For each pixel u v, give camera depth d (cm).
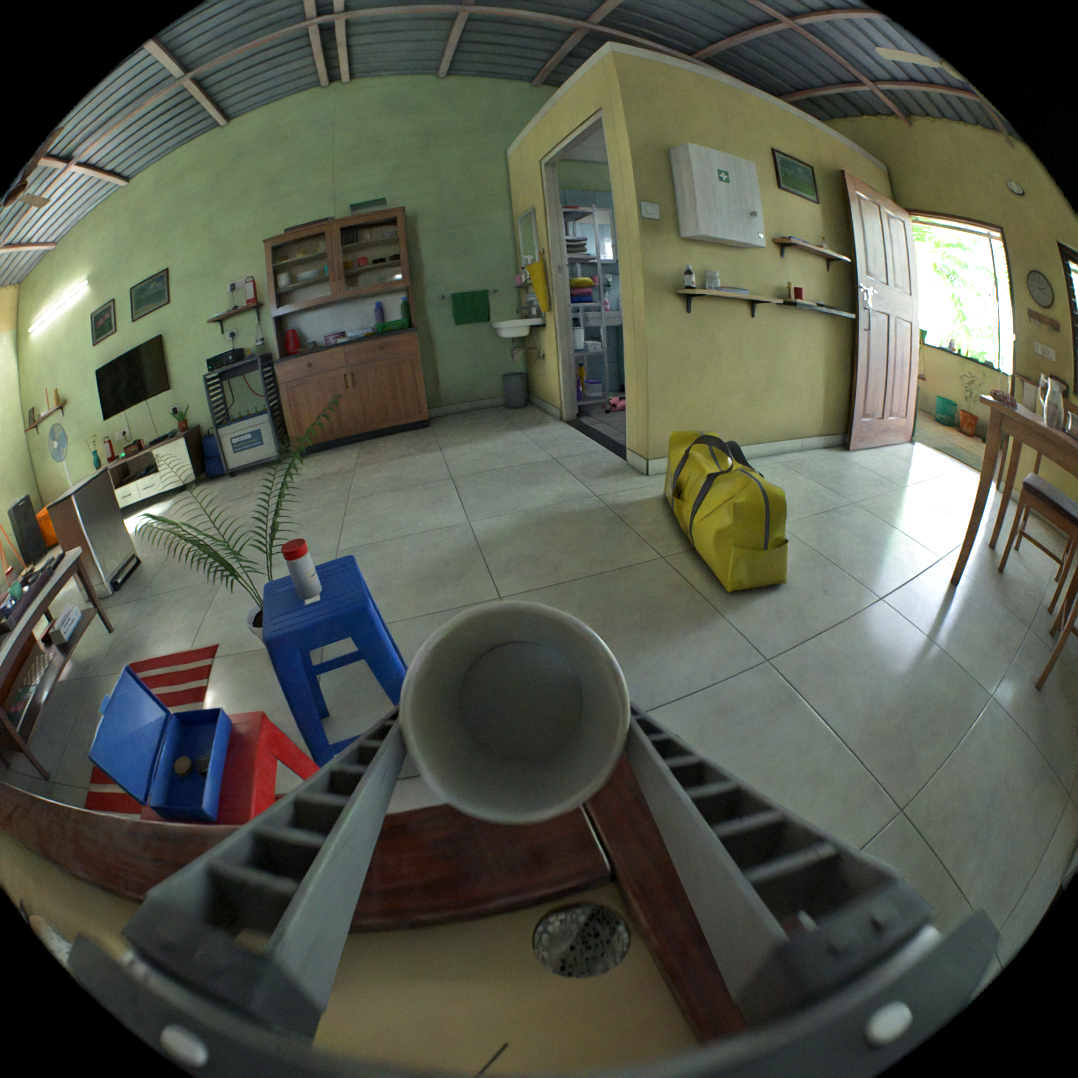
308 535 202.1
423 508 215.8
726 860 5.3
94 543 153.6
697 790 7.6
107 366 247.8
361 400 329.5
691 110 136.4
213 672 118.4
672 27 123.9
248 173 224.7
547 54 194.3
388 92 223.5
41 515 234.9
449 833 18.4
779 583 137.2
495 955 13.6
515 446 289.4
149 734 38.6
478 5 112.8
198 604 154.4
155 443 290.0
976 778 54.0
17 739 47.8
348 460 305.0
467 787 11.7
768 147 152.5
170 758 39.7
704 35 123.2
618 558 162.3
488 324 368.5
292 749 53.9
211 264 257.9
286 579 80.3
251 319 298.6
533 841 17.8
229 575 104.9
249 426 305.7
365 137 246.3
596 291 378.3
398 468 274.2
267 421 310.1
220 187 220.2
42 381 210.1
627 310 203.0
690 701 102.0
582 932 18.2
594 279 363.7
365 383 324.4
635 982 11.7
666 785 8.2
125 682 38.3
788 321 210.3
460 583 156.6
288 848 5.7
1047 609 86.6
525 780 13.5
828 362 231.2
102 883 9.3
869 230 177.5
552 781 12.7
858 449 257.1
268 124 201.0
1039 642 76.5
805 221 180.9
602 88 135.7
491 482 237.2
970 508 170.3
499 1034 9.5
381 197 283.9
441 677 13.9
